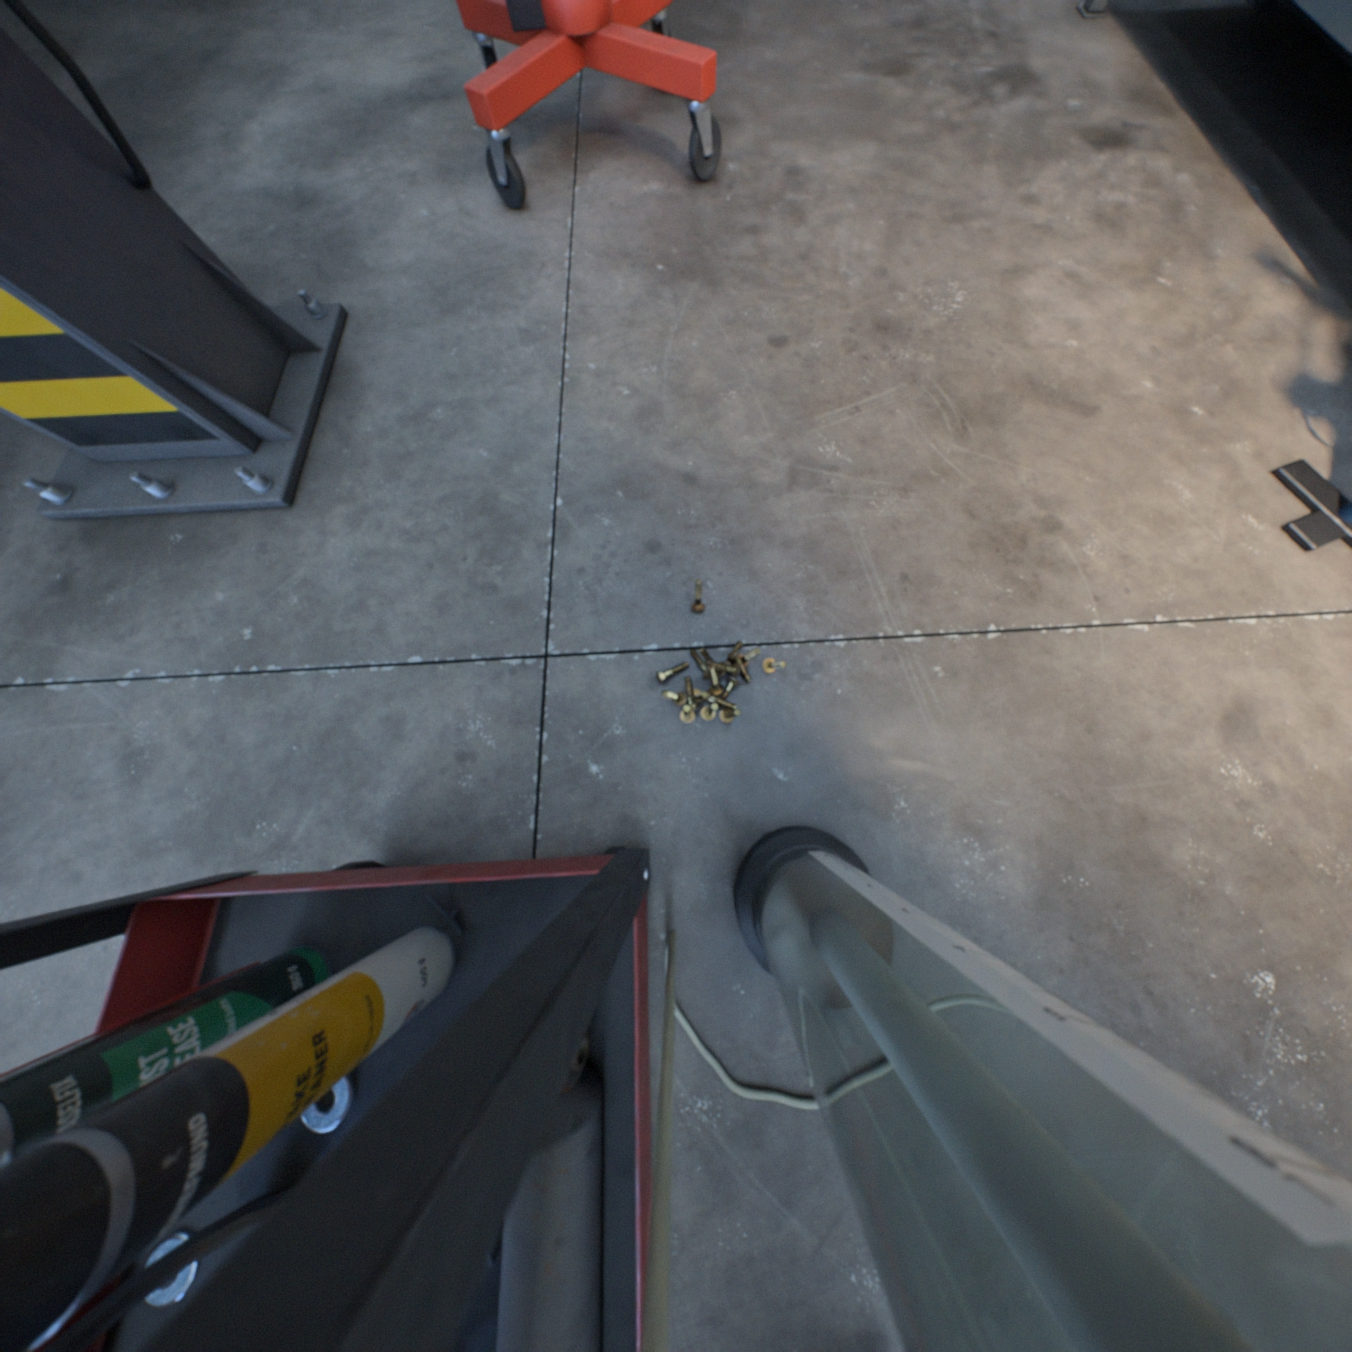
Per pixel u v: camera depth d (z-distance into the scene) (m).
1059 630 0.543
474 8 0.793
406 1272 0.059
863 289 0.750
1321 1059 0.403
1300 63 0.975
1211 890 0.449
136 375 0.498
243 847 0.473
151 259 0.513
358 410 0.674
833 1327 0.352
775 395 0.674
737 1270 0.363
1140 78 0.962
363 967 0.261
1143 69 0.974
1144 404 0.660
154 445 0.598
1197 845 0.463
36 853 0.473
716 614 0.556
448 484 0.626
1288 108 0.917
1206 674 0.523
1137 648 0.535
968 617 0.550
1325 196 0.819
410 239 0.808
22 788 0.496
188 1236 0.272
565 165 0.879
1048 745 0.498
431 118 0.942
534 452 0.643
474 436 0.655
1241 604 0.552
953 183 0.845
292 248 0.803
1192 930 0.438
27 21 0.391
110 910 0.277
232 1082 0.175
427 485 0.626
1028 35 1.030
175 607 0.568
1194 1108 0.099
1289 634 0.538
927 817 0.475
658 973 0.431
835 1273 0.362
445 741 0.507
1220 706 0.510
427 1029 0.308
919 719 0.509
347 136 0.922
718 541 0.591
